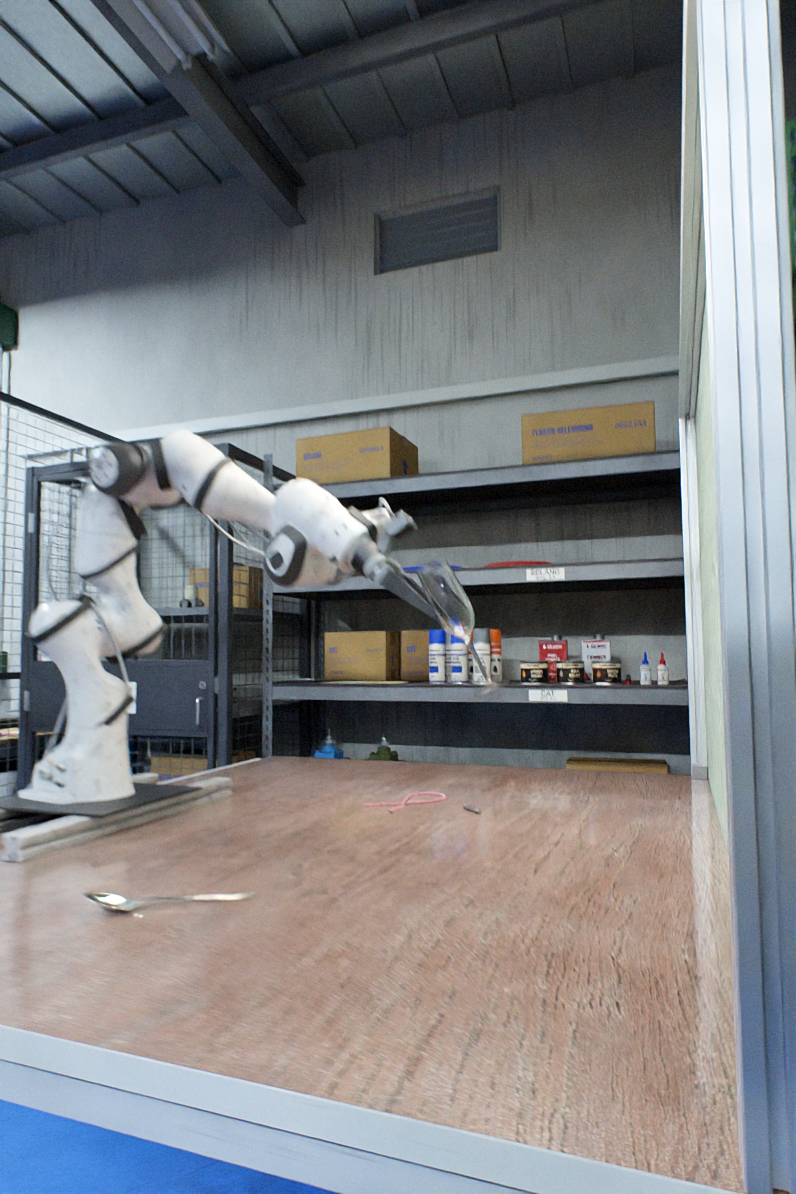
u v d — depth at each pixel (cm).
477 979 72.5
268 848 122.9
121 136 323.0
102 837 131.5
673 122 299.4
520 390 310.5
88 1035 62.4
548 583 303.8
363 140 344.6
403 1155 50.9
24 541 310.1
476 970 74.6
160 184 375.4
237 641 354.0
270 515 138.8
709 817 143.4
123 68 301.4
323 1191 162.7
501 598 311.7
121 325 389.2
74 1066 61.3
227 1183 165.4
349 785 182.4
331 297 347.8
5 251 420.7
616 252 304.1
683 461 195.6
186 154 349.9
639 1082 54.9
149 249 385.9
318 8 274.2
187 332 374.6
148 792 149.7
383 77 307.2
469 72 304.9
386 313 337.6
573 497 302.4
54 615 139.8
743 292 47.2
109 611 146.9
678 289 294.9
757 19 47.0
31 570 307.8
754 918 44.1
